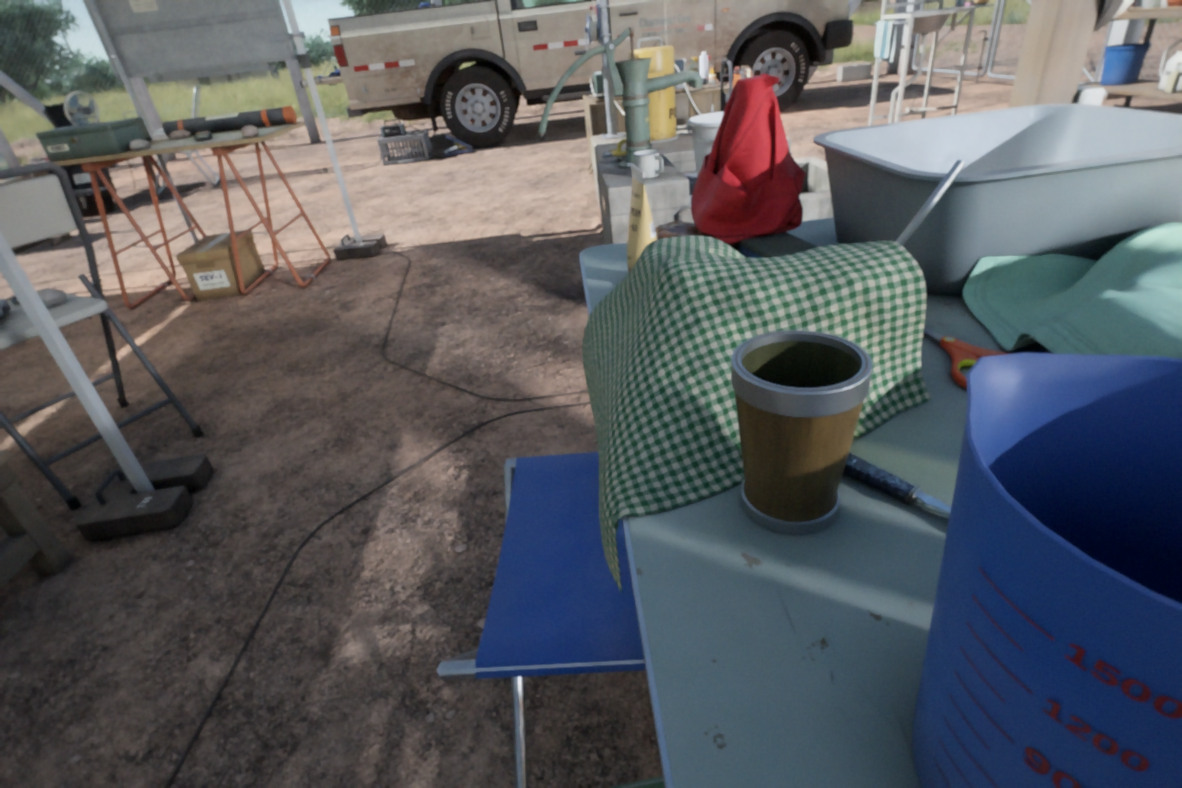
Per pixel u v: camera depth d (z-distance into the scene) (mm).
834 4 6108
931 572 353
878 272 449
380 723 1057
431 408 1959
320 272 3330
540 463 951
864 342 469
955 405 490
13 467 1909
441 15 5929
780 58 6391
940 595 223
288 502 1615
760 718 290
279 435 1912
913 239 645
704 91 3633
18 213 1550
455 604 1265
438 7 5902
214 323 2821
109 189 2823
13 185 1519
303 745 1038
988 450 231
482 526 1459
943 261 636
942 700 225
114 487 1647
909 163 839
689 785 268
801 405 331
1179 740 147
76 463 1891
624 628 679
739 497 423
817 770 268
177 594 1370
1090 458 241
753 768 272
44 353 2714
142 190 6446
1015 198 590
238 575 1402
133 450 1923
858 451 453
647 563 380
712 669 315
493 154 6137
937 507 385
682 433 454
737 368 357
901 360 485
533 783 947
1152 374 221
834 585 352
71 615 1348
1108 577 144
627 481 444
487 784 953
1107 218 617
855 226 763
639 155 2180
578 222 3664
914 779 261
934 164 843
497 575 774
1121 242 603
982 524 181
